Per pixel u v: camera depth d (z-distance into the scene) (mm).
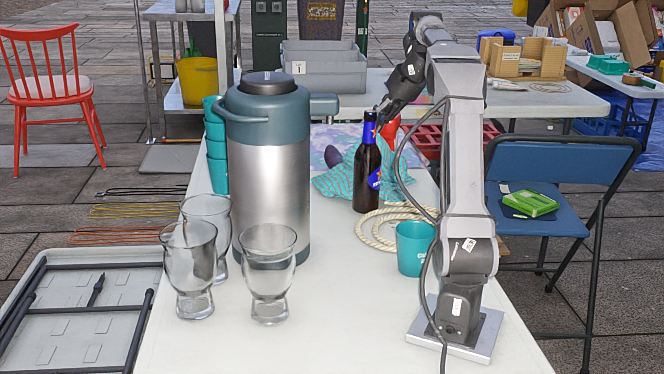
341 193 1359
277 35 5087
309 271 1099
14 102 3180
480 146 885
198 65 4069
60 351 1974
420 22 1139
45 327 2086
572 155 1698
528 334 943
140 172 3380
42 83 3319
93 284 2335
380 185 1382
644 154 3824
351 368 864
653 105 3755
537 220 1945
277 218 1048
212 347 900
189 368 857
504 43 5252
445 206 871
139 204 3020
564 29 5958
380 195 1344
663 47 5810
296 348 902
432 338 906
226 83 2634
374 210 1310
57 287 2311
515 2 7046
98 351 1972
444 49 978
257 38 5082
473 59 988
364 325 956
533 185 2204
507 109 2117
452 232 873
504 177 1797
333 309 994
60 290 2293
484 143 2992
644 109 4760
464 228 874
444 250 862
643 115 4609
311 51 2338
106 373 1883
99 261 2490
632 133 3938
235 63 5384
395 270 1108
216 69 3878
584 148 1672
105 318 2134
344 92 2218
